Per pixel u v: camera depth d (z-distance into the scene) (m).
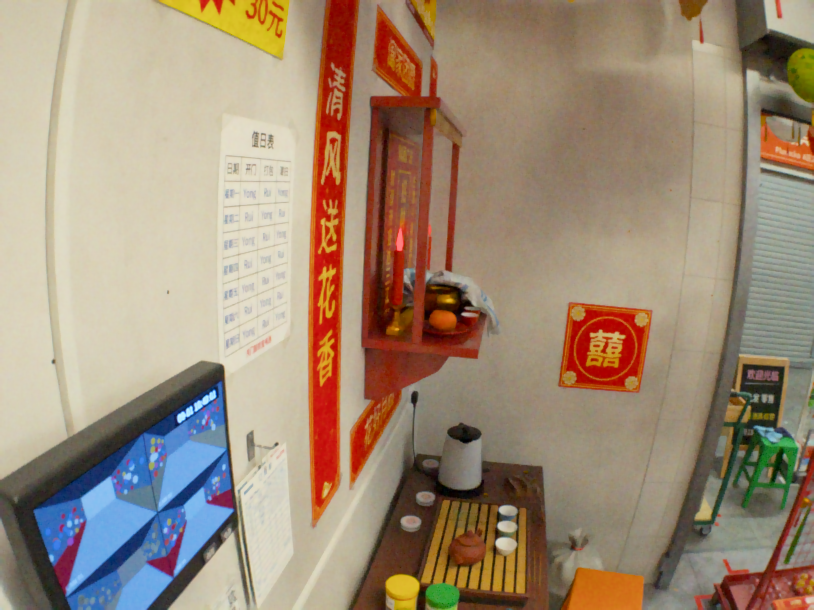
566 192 1.934
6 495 0.205
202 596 0.540
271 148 0.658
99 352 0.379
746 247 1.792
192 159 0.487
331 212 0.923
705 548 2.425
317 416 0.945
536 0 1.793
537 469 1.999
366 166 1.115
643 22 1.731
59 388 0.331
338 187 0.945
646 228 1.903
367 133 1.093
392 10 1.164
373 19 1.024
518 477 1.899
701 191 1.830
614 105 1.830
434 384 2.175
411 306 1.492
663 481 2.085
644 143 1.838
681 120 1.789
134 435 0.320
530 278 2.023
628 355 2.009
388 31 1.147
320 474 0.982
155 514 0.340
